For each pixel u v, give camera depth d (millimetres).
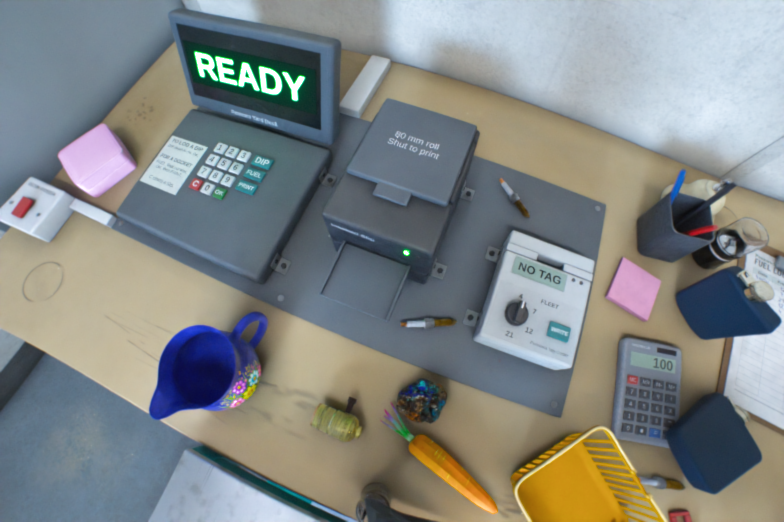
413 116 486
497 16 549
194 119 613
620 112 612
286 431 465
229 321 518
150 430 1097
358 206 446
